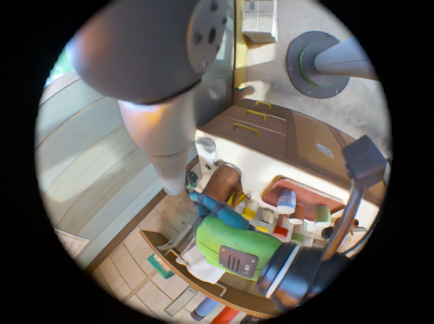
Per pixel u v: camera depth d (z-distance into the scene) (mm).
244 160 371
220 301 117
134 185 408
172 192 257
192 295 137
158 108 56
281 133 415
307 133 430
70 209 123
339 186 176
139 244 379
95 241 199
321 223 212
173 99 54
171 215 548
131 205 410
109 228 290
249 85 843
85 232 162
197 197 143
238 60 672
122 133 299
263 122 493
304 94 599
